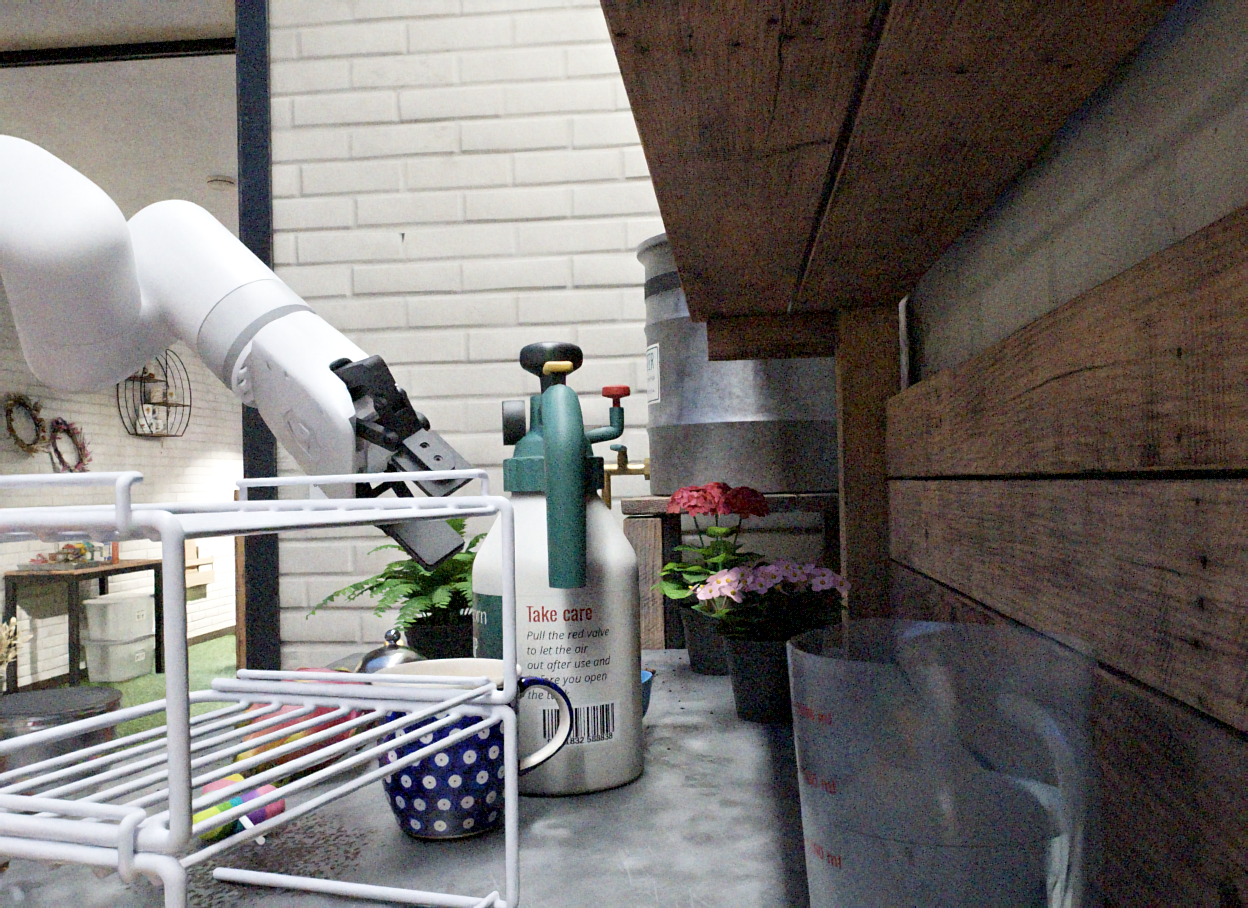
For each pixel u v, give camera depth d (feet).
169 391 24.211
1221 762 1.271
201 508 1.888
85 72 10.270
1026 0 1.474
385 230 6.434
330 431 2.099
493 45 6.389
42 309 2.107
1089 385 1.707
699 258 3.132
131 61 10.036
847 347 4.093
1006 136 2.068
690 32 1.556
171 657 1.026
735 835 2.072
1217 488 1.273
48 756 2.060
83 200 2.085
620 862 1.939
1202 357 1.294
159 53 9.608
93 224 2.065
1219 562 1.274
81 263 2.052
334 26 6.485
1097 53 1.667
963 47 1.632
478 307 6.366
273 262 6.472
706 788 2.393
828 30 1.559
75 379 2.262
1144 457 1.484
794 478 4.807
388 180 6.430
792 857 1.944
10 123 11.620
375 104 6.441
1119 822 1.623
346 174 6.454
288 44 6.499
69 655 18.969
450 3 6.410
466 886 1.840
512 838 1.693
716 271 3.331
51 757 2.063
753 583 2.930
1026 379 2.076
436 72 6.416
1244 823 1.217
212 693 1.889
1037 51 1.654
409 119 6.420
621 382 6.285
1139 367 1.495
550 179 6.345
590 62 6.333
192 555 25.665
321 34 6.478
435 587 3.438
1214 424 1.265
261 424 6.435
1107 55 1.676
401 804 2.064
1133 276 1.510
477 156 6.393
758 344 4.201
